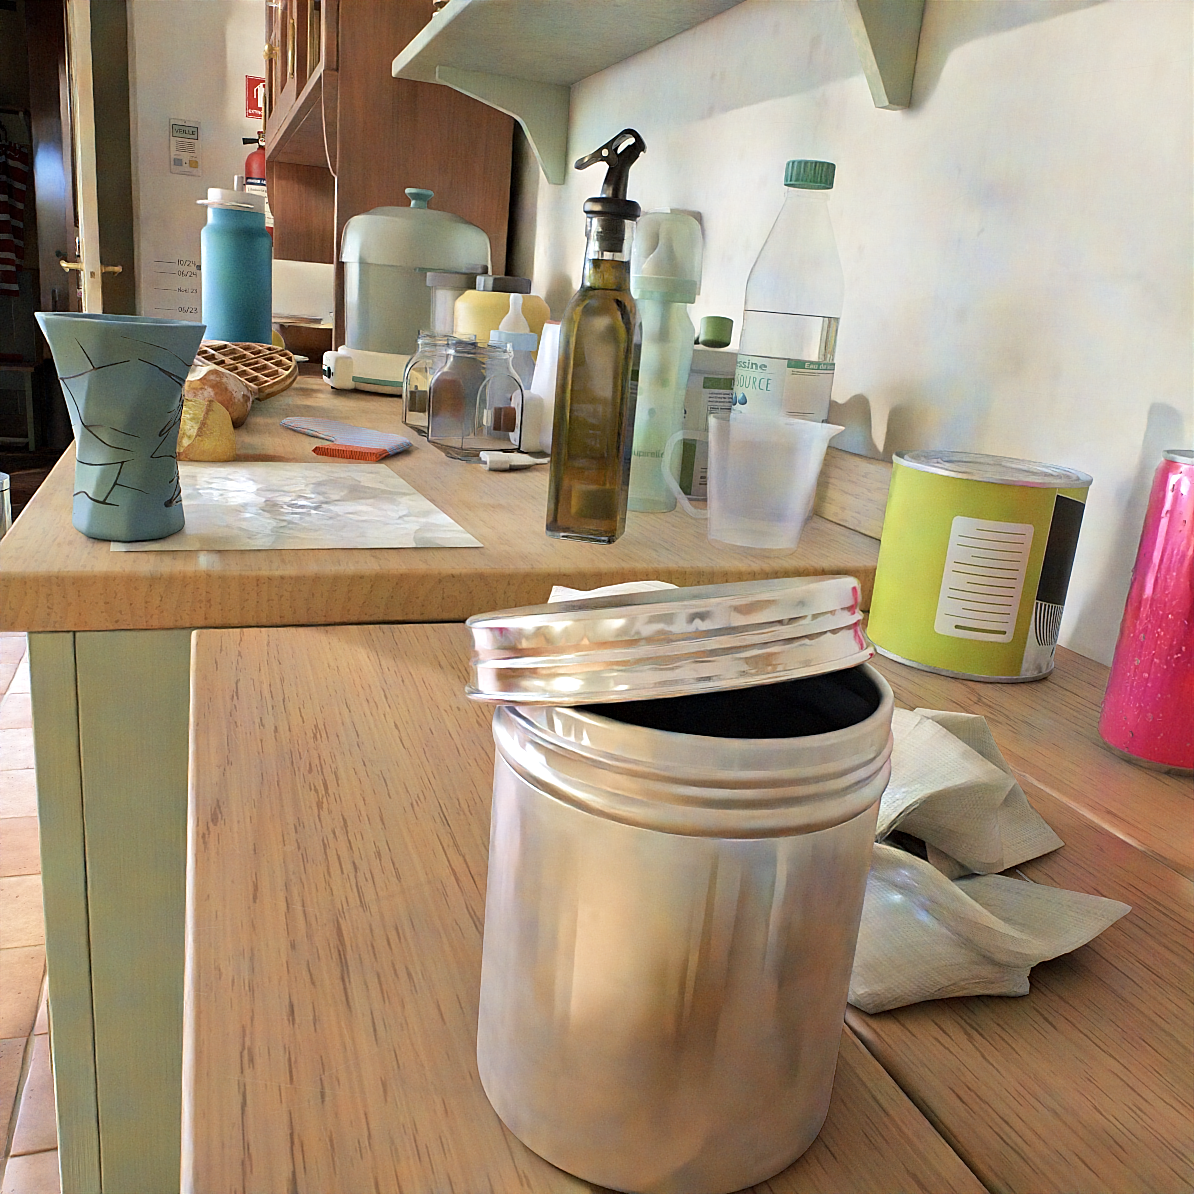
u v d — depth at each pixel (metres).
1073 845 0.377
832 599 0.203
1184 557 0.426
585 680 0.193
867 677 0.230
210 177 3.567
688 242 1.113
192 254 3.613
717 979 0.197
